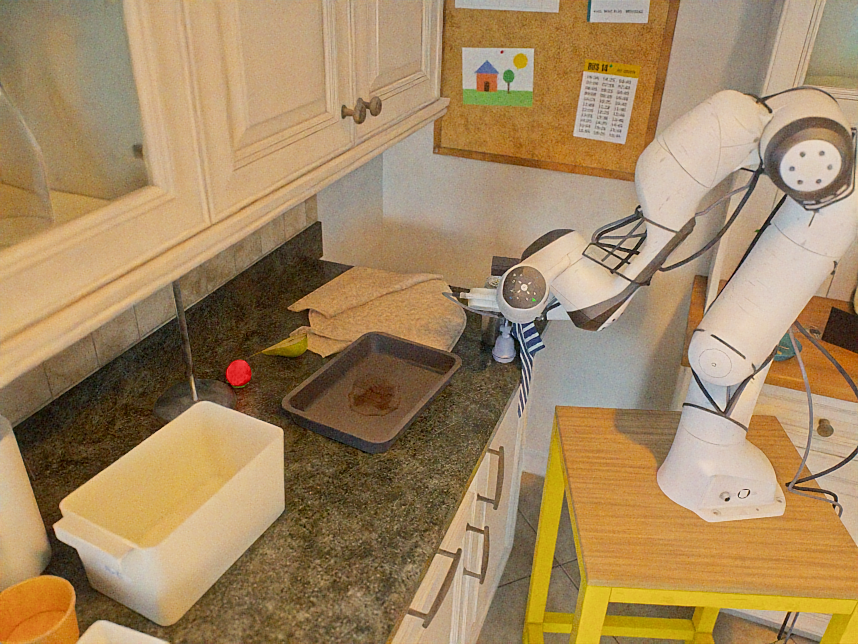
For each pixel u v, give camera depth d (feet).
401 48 4.373
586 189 6.599
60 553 3.316
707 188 3.359
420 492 3.737
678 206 3.392
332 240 6.543
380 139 4.227
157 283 2.667
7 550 3.033
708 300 5.833
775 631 6.549
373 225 7.343
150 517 3.410
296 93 3.369
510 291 3.722
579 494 4.272
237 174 3.060
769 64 4.757
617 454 4.604
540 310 3.843
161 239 2.708
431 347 4.720
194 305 4.753
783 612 6.159
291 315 5.342
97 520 3.117
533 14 6.045
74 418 3.910
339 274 5.974
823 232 3.236
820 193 3.014
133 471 3.246
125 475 3.207
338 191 6.456
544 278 3.693
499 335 4.860
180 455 3.504
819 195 3.030
